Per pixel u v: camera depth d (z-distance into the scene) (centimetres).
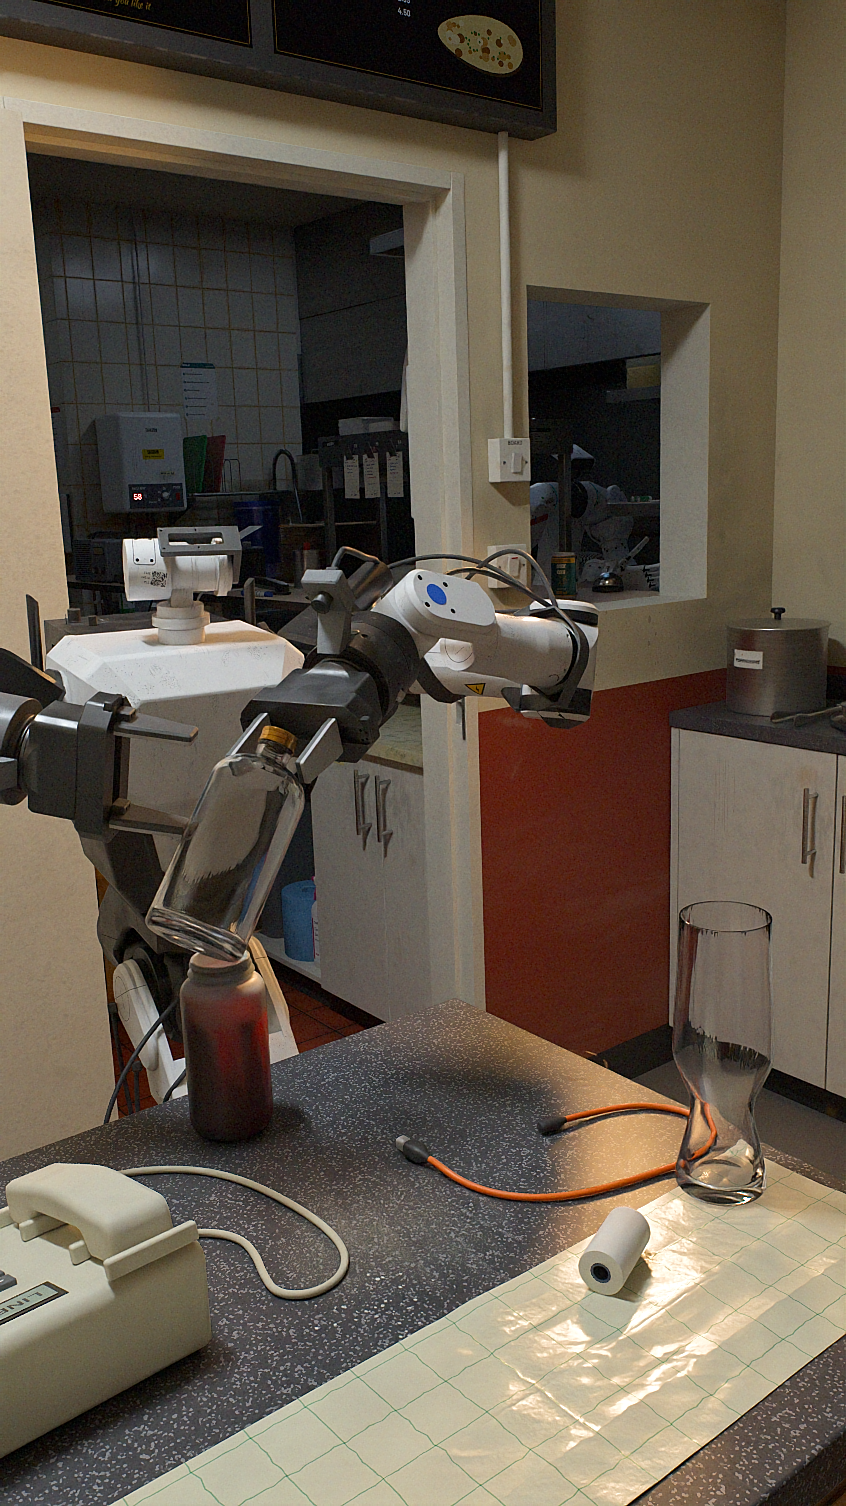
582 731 274.8
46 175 554.4
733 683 286.5
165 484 622.0
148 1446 70.5
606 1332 78.2
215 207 626.8
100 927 160.8
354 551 109.9
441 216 234.4
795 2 280.3
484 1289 83.2
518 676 125.9
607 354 514.9
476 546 247.7
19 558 183.6
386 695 106.7
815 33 277.7
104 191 586.6
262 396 683.0
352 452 358.6
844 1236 87.4
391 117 220.8
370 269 631.7
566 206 249.6
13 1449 69.7
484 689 139.7
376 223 621.9
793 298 292.7
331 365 673.0
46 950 195.0
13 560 183.0
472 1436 69.9
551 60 232.2
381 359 637.0
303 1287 84.1
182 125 196.7
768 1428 70.2
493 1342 77.7
